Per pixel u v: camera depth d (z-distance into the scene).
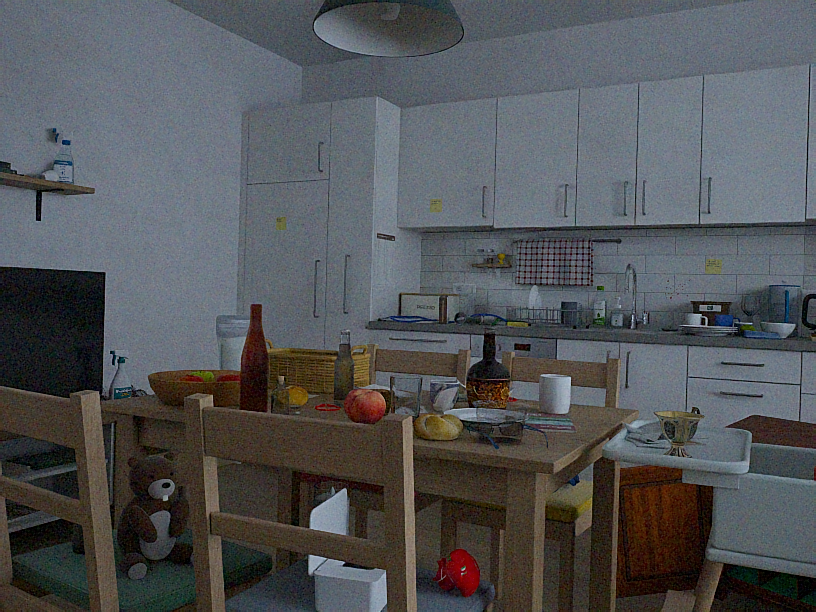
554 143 3.858
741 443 1.624
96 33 3.561
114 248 3.694
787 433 2.549
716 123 3.488
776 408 3.116
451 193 4.134
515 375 2.589
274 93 4.775
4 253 3.180
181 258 4.098
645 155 3.641
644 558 2.559
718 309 3.633
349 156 4.135
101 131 3.604
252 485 4.003
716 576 1.388
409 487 1.104
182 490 3.625
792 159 3.336
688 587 2.568
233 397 1.860
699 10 3.837
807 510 1.320
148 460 1.534
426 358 2.707
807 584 2.435
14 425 1.384
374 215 4.073
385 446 1.092
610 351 3.438
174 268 4.054
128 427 1.871
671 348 3.318
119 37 3.682
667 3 3.790
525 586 1.375
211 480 1.267
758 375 3.150
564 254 4.073
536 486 1.368
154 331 3.940
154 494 1.496
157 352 3.963
